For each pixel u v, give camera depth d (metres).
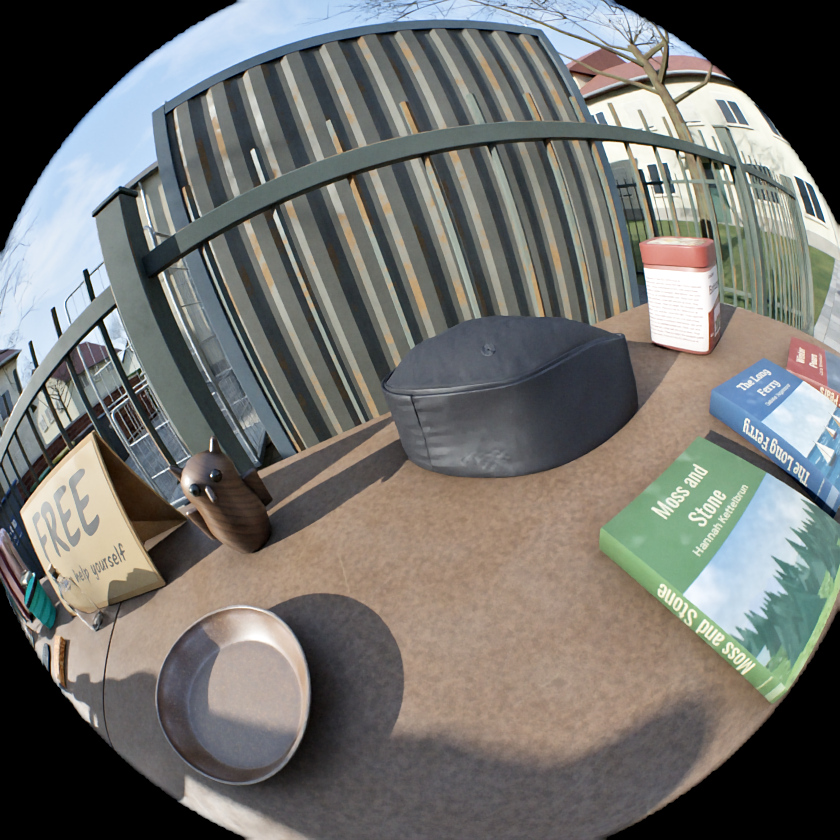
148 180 4.530
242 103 0.887
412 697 0.141
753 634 0.073
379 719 0.131
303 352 1.457
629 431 0.261
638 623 0.132
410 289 1.494
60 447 3.148
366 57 0.926
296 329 1.407
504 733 0.109
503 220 1.465
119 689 0.133
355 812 0.075
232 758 0.100
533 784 0.077
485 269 1.545
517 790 0.077
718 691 0.071
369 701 0.143
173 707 0.123
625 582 0.157
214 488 0.249
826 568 0.056
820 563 0.063
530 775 0.083
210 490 0.243
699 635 0.105
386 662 0.164
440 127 1.196
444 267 1.492
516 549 0.208
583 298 1.745
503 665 0.144
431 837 0.056
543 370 0.242
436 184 0.408
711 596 0.106
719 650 0.089
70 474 0.230
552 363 0.245
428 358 0.282
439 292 1.526
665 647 0.113
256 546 0.281
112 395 5.105
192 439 0.427
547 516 0.222
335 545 0.265
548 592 0.173
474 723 0.119
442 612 0.185
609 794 0.053
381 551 0.245
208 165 0.988
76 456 0.233
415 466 0.326
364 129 1.115
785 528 0.102
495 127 0.380
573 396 0.250
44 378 0.302
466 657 0.155
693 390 0.268
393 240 1.384
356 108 1.056
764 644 0.063
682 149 0.446
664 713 0.081
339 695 0.149
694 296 0.280
